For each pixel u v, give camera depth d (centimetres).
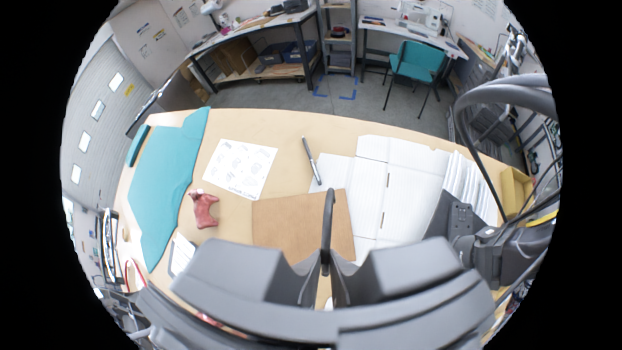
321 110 153.5
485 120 62.7
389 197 28.3
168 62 164.1
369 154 32.9
